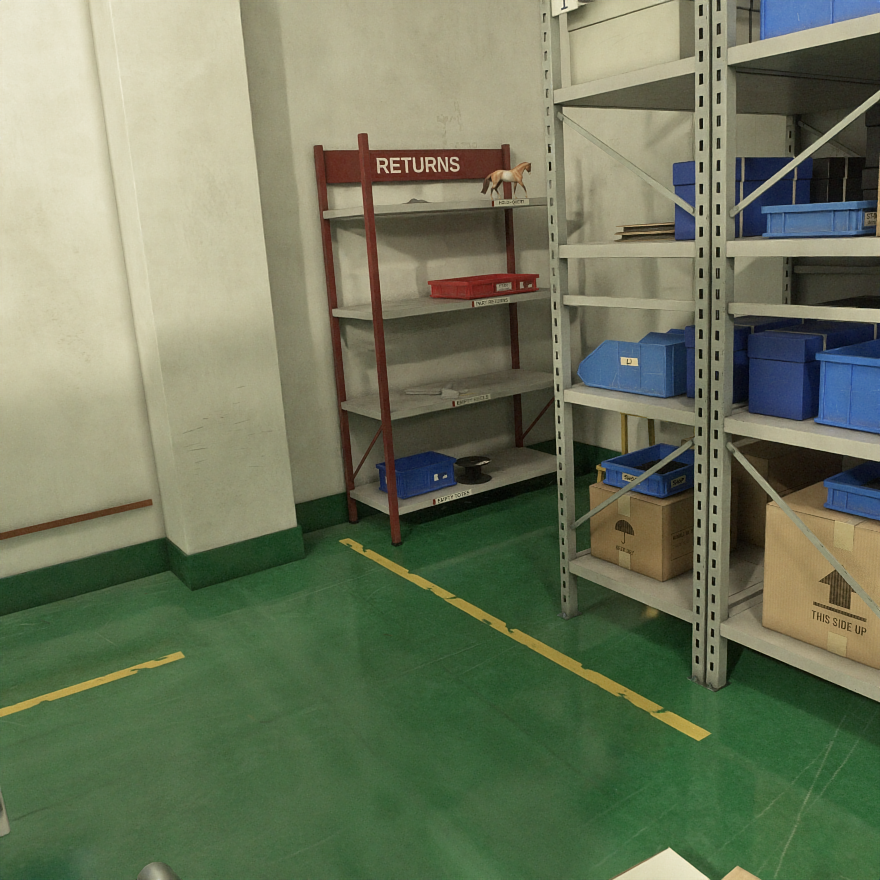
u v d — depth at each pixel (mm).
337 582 3177
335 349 3605
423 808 1900
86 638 2845
